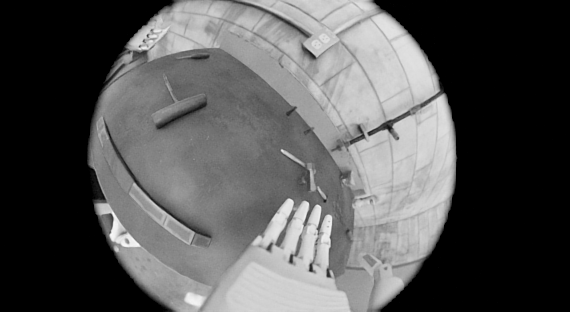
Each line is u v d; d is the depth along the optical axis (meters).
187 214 0.103
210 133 0.167
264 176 0.208
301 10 0.108
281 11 0.129
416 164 0.230
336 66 0.245
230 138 0.190
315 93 0.363
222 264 0.098
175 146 0.121
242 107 0.235
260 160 0.216
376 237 0.778
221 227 0.126
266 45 0.271
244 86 0.269
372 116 0.297
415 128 0.164
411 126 0.180
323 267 0.051
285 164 0.257
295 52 0.265
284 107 0.361
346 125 0.394
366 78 0.215
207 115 0.172
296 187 0.254
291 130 0.329
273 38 0.240
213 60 0.227
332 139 0.427
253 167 0.200
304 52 0.254
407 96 0.129
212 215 0.126
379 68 0.152
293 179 0.257
